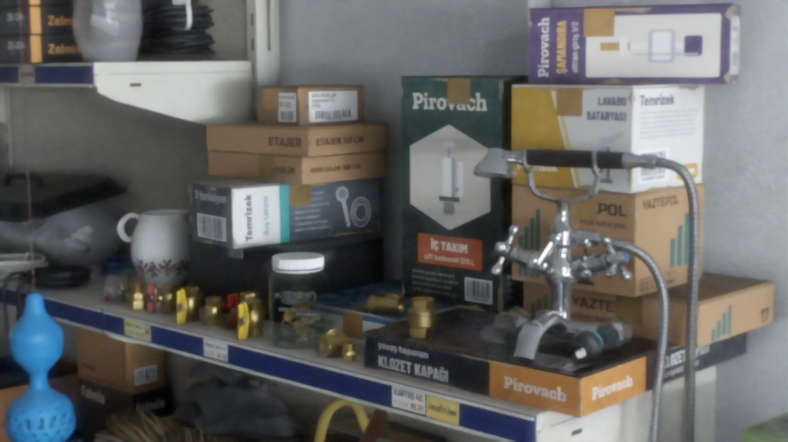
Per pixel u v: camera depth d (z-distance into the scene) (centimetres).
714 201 182.3
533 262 162.8
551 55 175.0
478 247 184.2
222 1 241.0
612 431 161.8
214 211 203.2
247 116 236.3
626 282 158.9
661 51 168.5
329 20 228.0
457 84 183.6
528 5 195.1
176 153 257.3
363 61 222.8
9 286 239.4
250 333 192.5
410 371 166.9
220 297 201.5
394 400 165.7
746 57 176.3
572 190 169.6
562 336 162.8
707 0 179.7
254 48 235.0
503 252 164.9
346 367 173.3
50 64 218.8
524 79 182.0
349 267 208.3
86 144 281.8
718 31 165.0
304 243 204.9
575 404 147.9
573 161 159.2
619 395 154.0
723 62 165.3
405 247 194.7
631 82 170.8
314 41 231.5
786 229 174.7
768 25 173.4
